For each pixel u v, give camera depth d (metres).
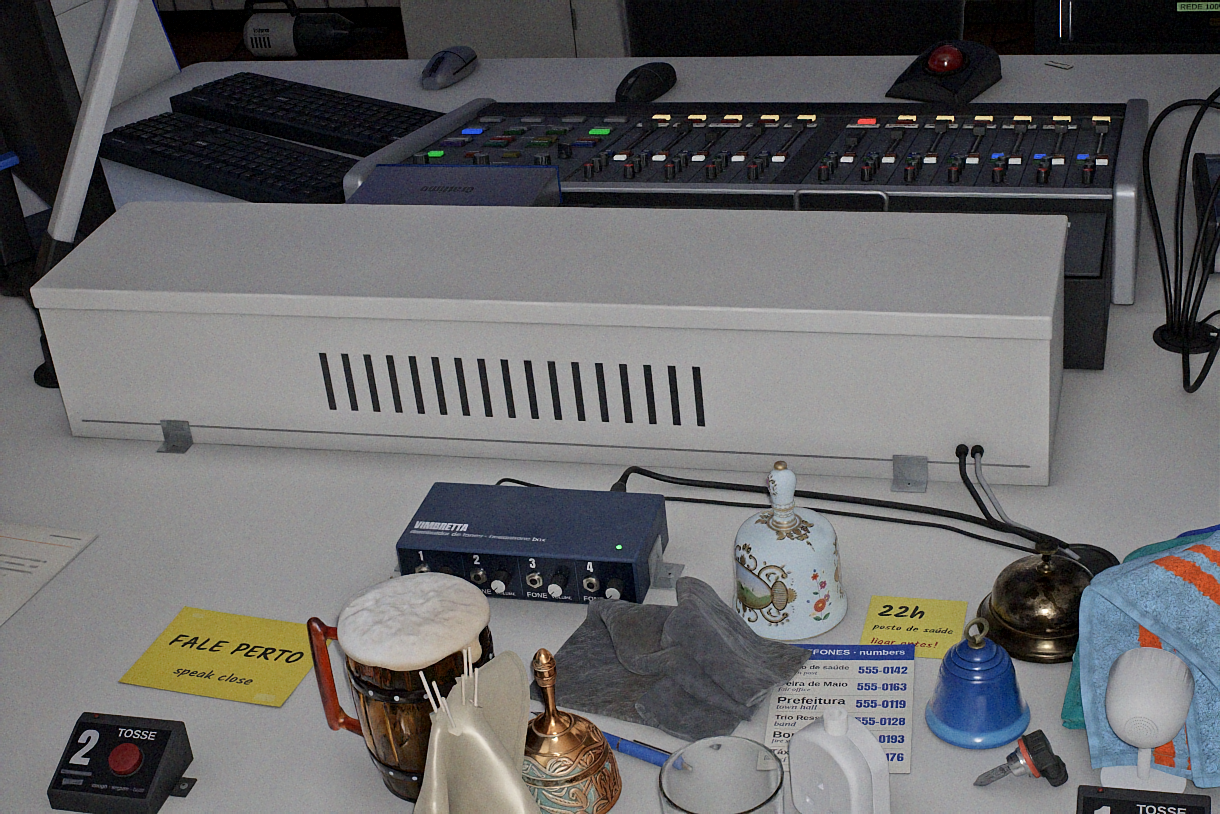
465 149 2.267
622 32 4.684
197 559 1.724
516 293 1.745
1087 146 2.115
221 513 1.788
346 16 5.427
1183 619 1.367
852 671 1.492
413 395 1.813
